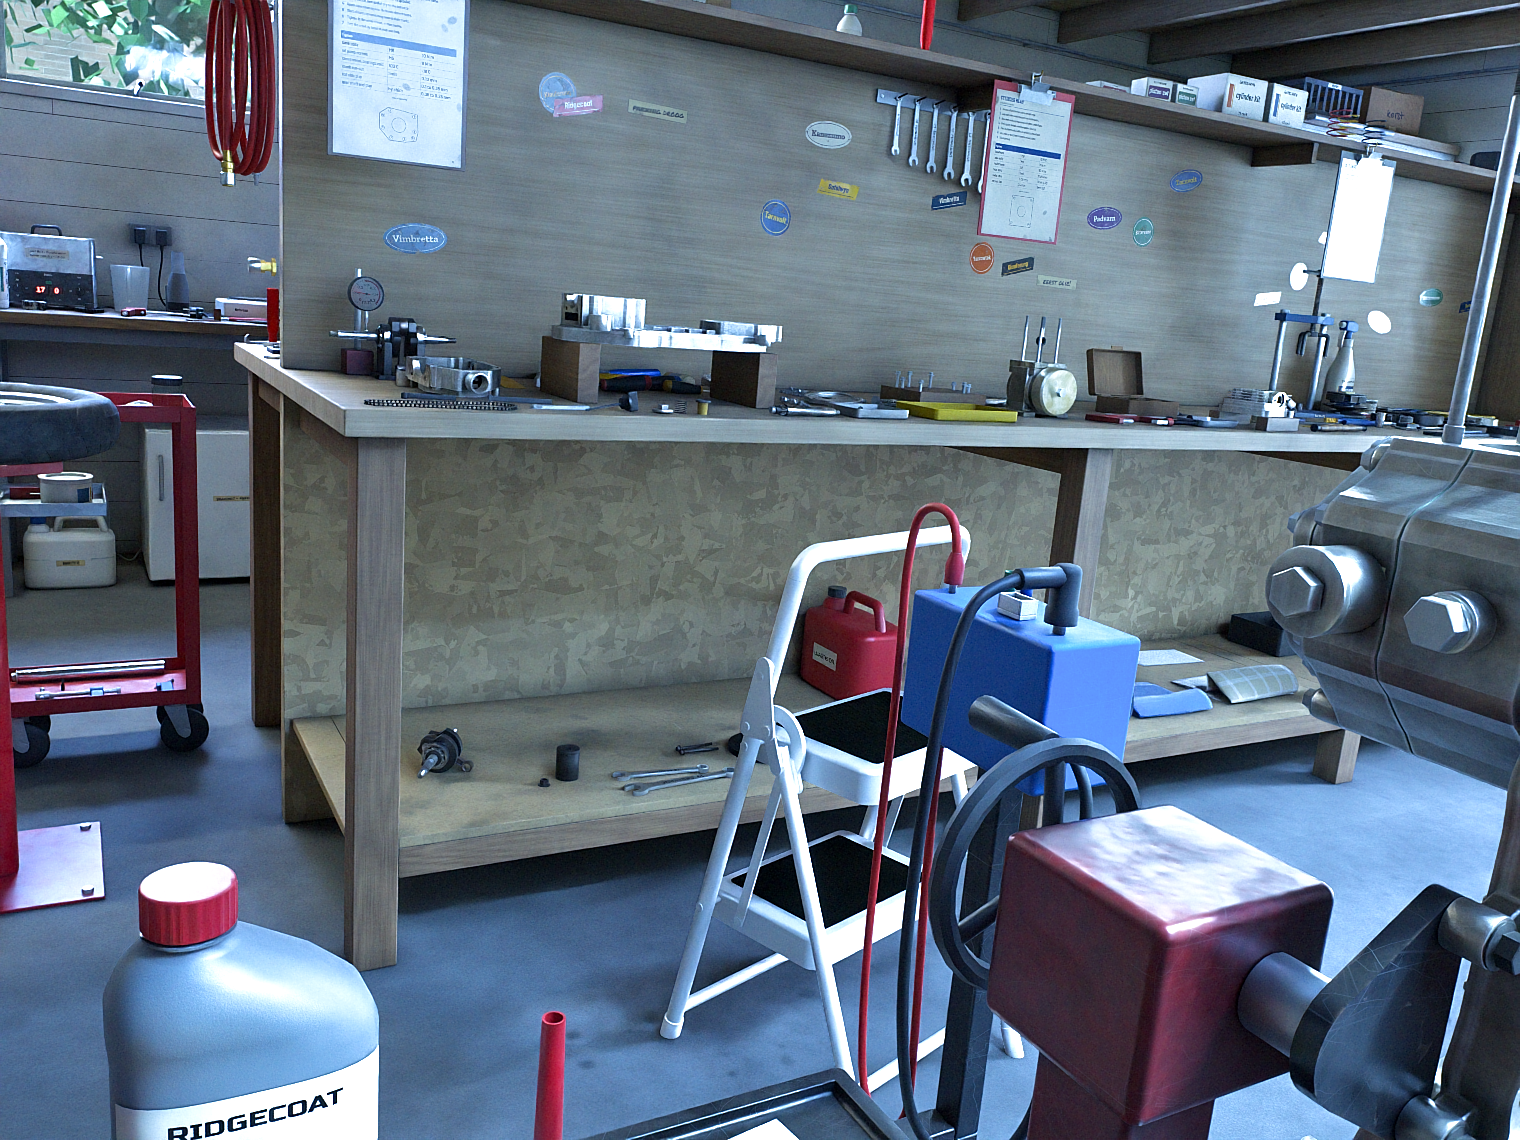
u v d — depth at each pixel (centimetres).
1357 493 48.1
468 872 229.6
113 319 374.3
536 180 238.8
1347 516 47.4
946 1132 79.3
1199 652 344.9
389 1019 182.8
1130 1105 43.9
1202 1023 44.3
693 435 197.6
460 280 236.0
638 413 196.4
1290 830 281.1
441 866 197.5
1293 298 351.2
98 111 410.7
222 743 280.5
